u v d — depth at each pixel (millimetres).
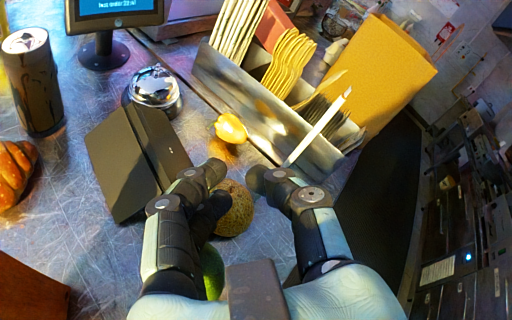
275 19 536
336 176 436
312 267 108
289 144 396
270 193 188
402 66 377
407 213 1975
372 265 1483
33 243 189
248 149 389
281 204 170
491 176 1543
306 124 359
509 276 713
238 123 358
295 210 152
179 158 296
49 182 233
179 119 369
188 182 167
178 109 363
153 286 85
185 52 477
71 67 339
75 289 188
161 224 122
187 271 100
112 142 261
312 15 1046
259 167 207
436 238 1539
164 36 462
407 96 398
